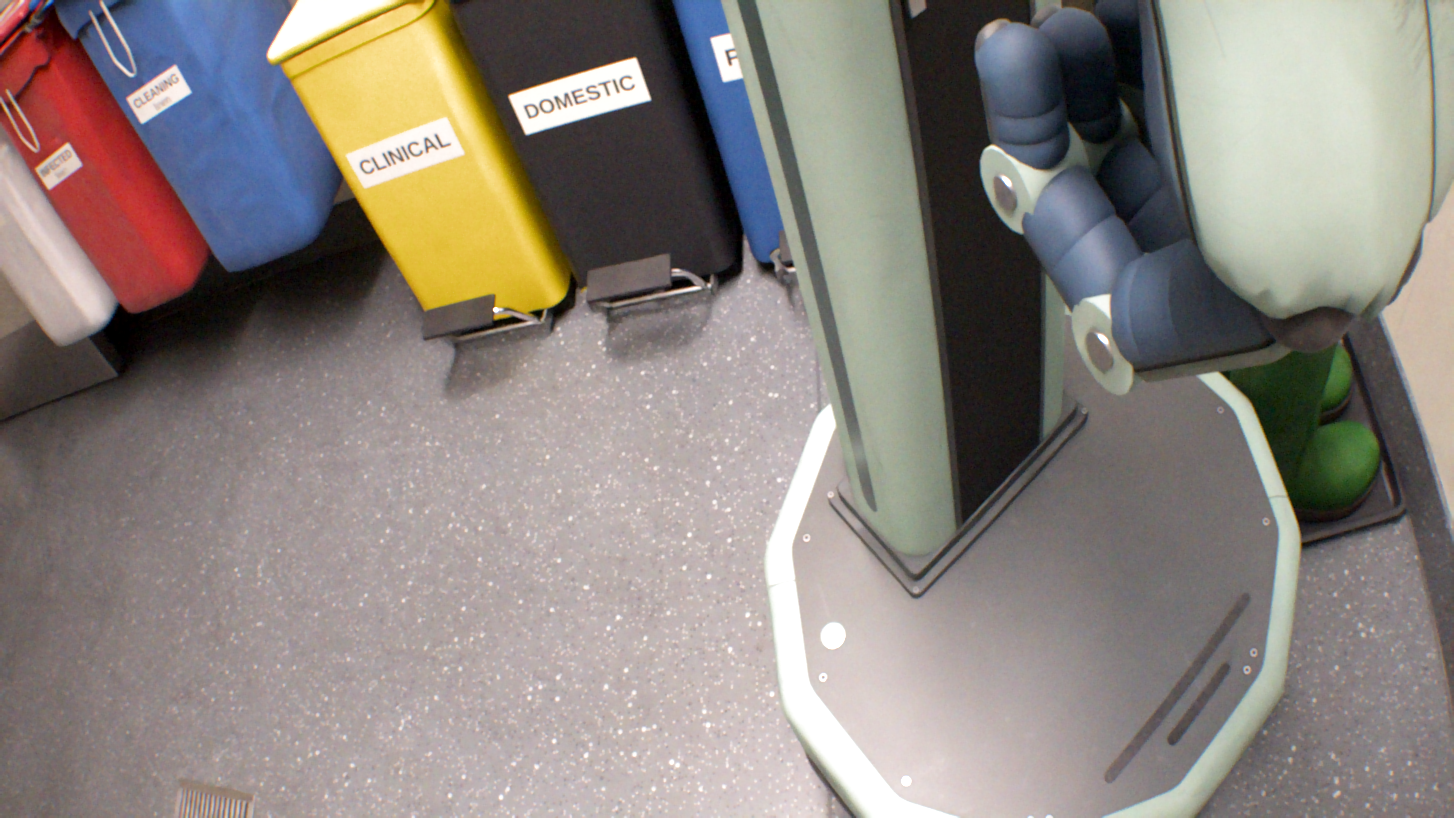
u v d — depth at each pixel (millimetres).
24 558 1581
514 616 1166
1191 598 695
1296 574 677
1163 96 71
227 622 1294
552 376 1372
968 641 739
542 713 1081
